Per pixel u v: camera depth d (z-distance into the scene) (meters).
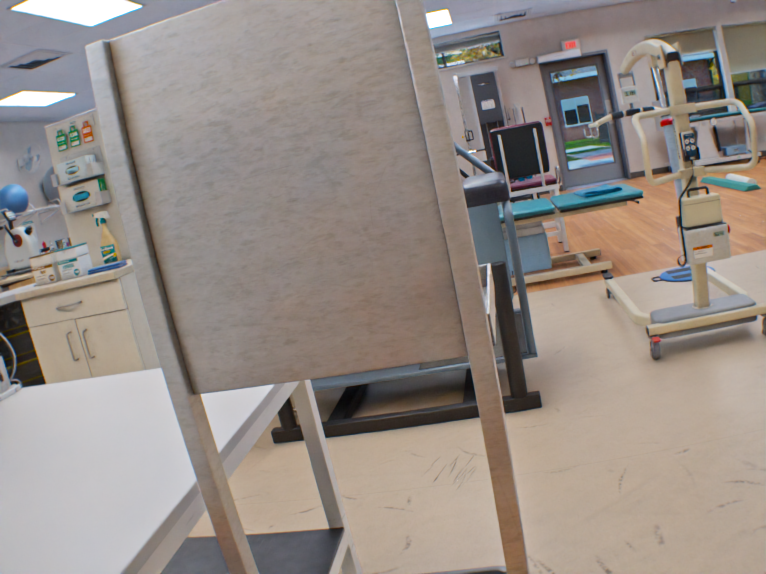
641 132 2.542
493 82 10.314
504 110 10.426
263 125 0.644
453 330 0.659
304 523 2.141
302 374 0.693
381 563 1.825
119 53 0.650
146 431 1.201
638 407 2.440
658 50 2.648
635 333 3.270
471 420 2.702
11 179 8.423
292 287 0.675
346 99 0.627
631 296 3.935
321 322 0.678
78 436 1.240
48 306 2.824
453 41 10.629
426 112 0.606
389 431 2.772
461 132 10.864
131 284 2.834
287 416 2.838
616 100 10.344
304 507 2.253
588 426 2.394
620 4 10.000
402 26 0.593
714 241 2.647
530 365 3.181
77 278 2.806
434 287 0.652
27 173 8.794
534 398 2.660
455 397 2.993
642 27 10.024
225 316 0.693
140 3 5.202
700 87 10.222
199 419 0.722
